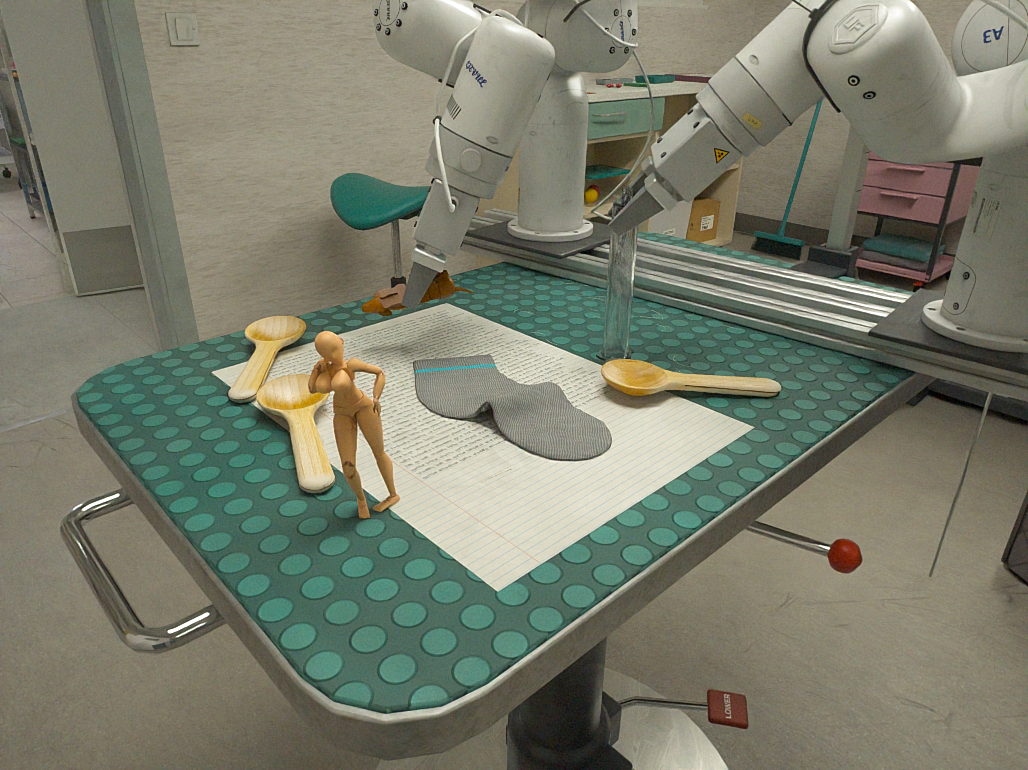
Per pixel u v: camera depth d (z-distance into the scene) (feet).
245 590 1.439
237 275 8.030
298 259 8.470
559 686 3.084
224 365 2.396
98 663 4.589
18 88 15.219
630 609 1.500
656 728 4.101
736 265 3.091
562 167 3.244
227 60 7.232
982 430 7.301
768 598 5.137
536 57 2.052
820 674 4.531
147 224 7.222
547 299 2.989
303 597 1.422
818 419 2.078
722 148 2.034
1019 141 1.701
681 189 2.109
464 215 2.225
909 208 10.732
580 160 3.283
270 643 1.329
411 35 2.069
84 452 6.867
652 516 1.663
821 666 4.588
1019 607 5.060
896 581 5.298
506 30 2.021
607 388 2.251
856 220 12.733
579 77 3.232
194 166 7.347
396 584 1.457
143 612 4.992
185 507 1.687
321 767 3.950
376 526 1.626
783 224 12.651
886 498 6.237
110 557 5.509
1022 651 4.700
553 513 1.670
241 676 4.503
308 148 8.110
